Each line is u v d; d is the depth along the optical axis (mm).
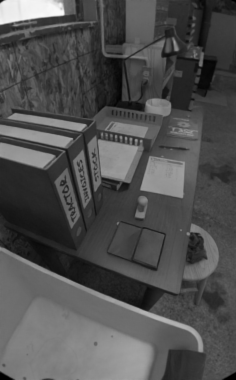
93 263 494
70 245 507
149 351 505
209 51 3544
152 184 695
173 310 1040
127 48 1062
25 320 559
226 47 3369
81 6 902
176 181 705
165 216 597
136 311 329
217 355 856
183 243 531
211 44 3440
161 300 1082
